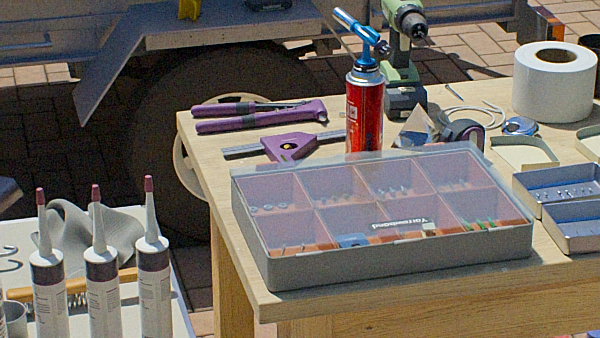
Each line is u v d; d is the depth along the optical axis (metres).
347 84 2.321
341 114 2.559
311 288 2.019
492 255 2.076
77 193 4.168
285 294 2.004
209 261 3.806
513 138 2.450
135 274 2.304
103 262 2.027
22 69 5.042
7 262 2.434
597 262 2.108
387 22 3.946
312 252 1.985
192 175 3.812
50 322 2.061
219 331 2.695
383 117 2.355
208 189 2.312
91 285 2.048
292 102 2.623
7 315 2.216
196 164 2.411
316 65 5.086
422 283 2.040
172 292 2.346
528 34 3.953
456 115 2.571
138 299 2.326
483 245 2.064
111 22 3.722
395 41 2.536
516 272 2.076
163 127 3.661
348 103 2.332
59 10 3.677
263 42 3.723
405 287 2.035
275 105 2.562
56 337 2.075
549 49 2.593
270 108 2.563
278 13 3.632
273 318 1.998
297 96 3.723
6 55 3.694
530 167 2.349
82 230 2.435
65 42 3.721
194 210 3.798
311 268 2.002
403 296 2.041
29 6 3.650
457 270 2.066
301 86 3.714
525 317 2.171
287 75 3.688
